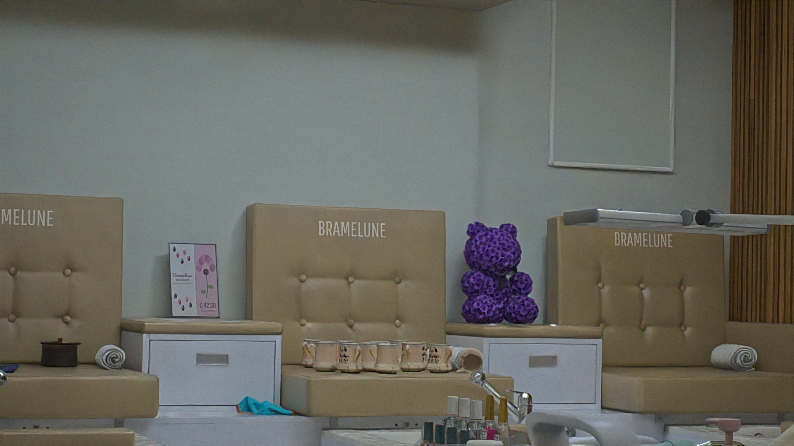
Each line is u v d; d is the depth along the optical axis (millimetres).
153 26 5755
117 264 5563
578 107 6435
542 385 5760
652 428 5679
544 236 6371
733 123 6679
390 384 5260
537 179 6367
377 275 5907
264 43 5903
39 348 5436
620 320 6254
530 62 6371
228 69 5851
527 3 6374
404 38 6104
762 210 6485
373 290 5894
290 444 5196
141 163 5725
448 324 5971
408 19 6112
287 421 5194
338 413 5194
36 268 5461
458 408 2804
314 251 5826
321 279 5830
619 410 5752
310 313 5802
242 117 5865
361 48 6040
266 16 5909
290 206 5814
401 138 6088
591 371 5833
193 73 5803
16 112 5571
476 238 5997
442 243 6014
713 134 6667
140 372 5136
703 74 6658
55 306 5470
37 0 5608
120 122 5702
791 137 6302
